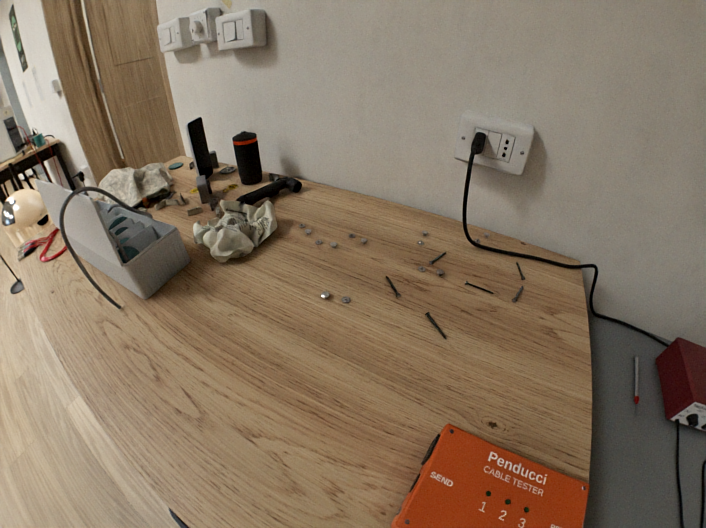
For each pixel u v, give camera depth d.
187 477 0.222
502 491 0.190
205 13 0.513
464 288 0.430
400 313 0.392
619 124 0.349
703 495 0.217
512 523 0.169
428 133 0.528
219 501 0.210
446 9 0.377
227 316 0.379
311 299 0.408
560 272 0.463
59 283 0.409
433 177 0.577
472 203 0.569
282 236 0.522
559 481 0.189
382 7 0.416
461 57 0.417
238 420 0.273
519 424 0.271
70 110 1.283
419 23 0.410
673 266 0.407
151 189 0.657
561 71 0.354
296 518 0.206
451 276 0.450
